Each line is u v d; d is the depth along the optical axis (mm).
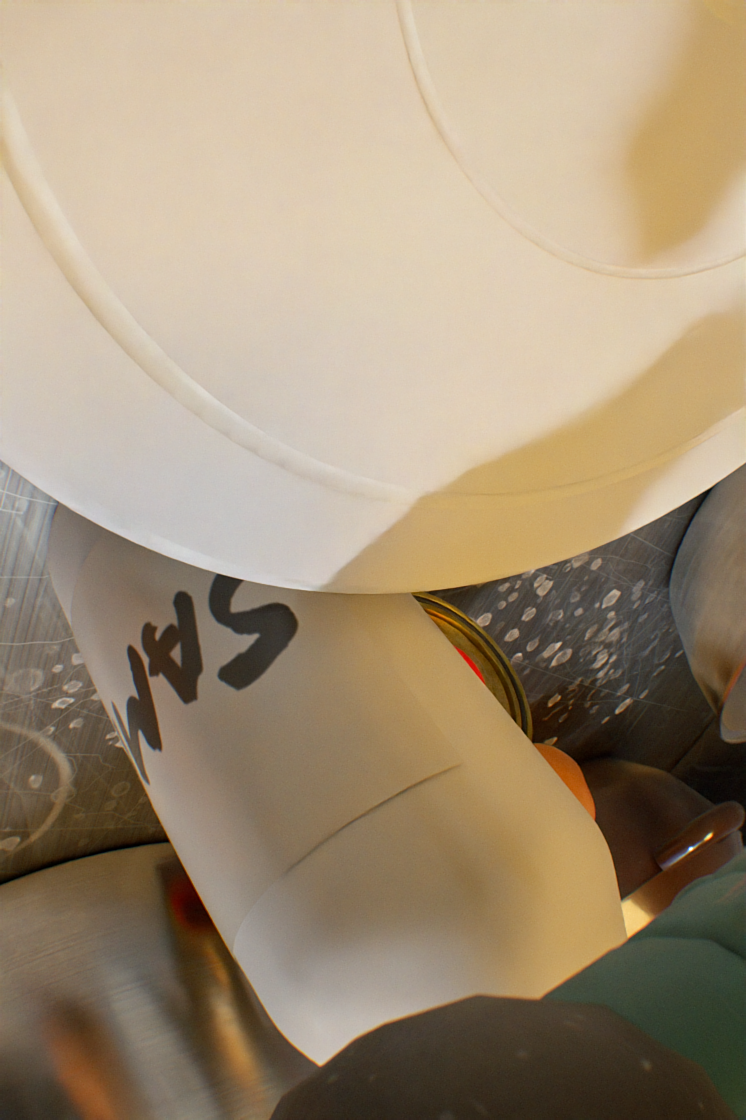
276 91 97
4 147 84
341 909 139
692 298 164
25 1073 253
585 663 443
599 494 191
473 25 103
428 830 143
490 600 355
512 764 159
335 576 161
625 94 123
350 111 103
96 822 313
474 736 160
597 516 196
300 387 129
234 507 138
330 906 140
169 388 117
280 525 146
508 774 156
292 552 151
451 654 182
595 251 142
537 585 367
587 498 189
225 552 143
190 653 172
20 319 98
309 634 169
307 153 104
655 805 487
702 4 117
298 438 135
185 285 108
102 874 313
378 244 120
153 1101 252
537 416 162
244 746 158
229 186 102
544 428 166
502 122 116
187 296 109
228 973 302
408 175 114
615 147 129
